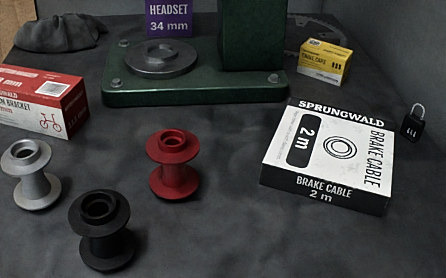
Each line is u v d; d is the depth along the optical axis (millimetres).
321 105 565
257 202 468
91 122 574
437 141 589
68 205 451
